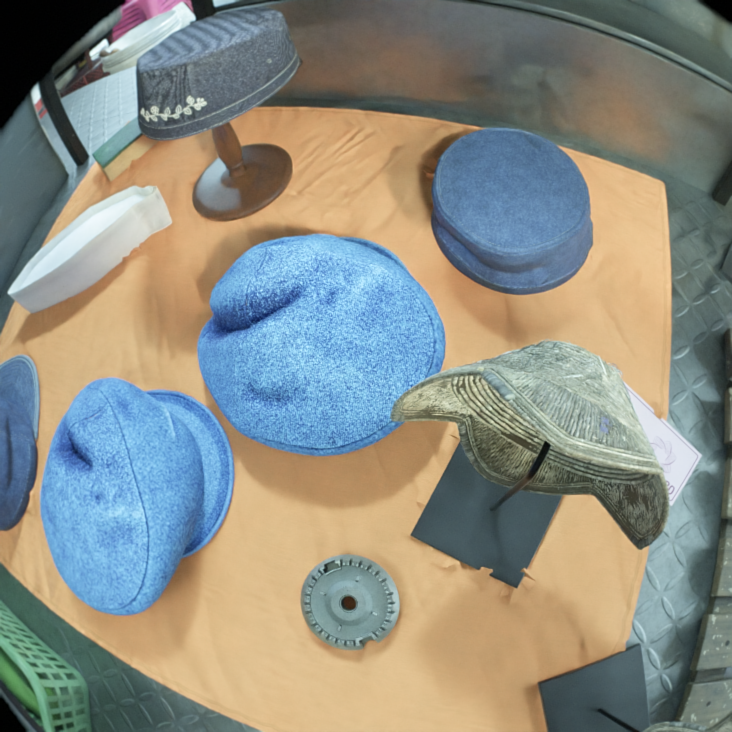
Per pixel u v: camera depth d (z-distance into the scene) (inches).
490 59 20.03
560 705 15.60
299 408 16.52
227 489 18.46
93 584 14.54
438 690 16.36
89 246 19.42
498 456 14.35
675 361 20.06
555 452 13.61
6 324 21.52
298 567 17.77
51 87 15.34
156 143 24.75
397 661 16.72
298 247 17.42
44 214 24.16
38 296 20.15
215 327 18.82
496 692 16.28
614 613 17.02
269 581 17.60
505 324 20.44
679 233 22.18
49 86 14.89
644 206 22.54
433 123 24.26
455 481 18.29
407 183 22.74
